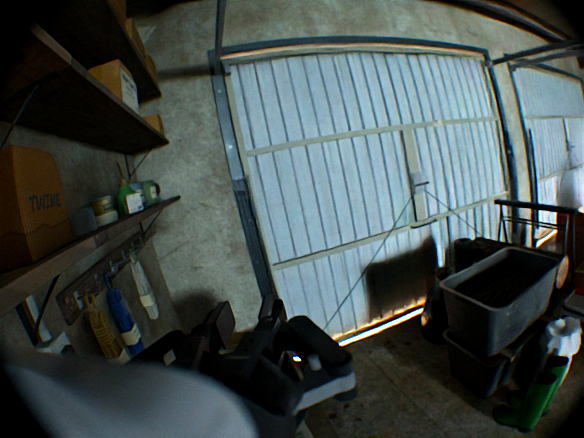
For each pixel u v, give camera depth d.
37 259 0.256
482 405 1.129
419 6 1.941
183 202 1.694
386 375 1.648
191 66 1.593
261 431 0.080
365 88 1.973
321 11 1.749
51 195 0.320
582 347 1.087
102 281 0.798
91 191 0.901
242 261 1.831
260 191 1.876
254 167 1.847
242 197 1.729
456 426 1.068
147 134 1.144
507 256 1.546
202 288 1.783
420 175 2.097
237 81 1.746
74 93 0.458
